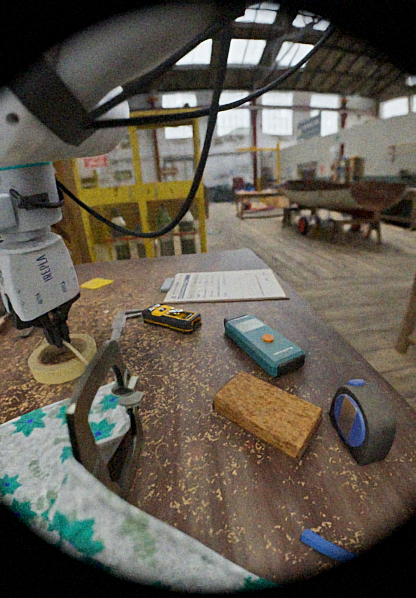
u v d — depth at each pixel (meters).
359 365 0.379
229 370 0.389
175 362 0.414
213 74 13.958
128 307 0.616
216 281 0.733
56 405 0.330
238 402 0.298
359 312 2.184
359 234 5.143
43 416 0.312
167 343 0.466
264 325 0.449
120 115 0.259
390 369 1.502
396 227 5.789
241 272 0.793
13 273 0.297
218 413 0.316
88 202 2.374
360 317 2.104
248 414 0.281
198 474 0.246
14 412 0.322
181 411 0.323
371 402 0.234
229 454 0.265
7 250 0.290
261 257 3.919
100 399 0.341
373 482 0.220
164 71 0.151
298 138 11.432
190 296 0.645
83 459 0.157
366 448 0.225
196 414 0.317
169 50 0.151
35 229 0.285
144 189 2.396
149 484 0.237
